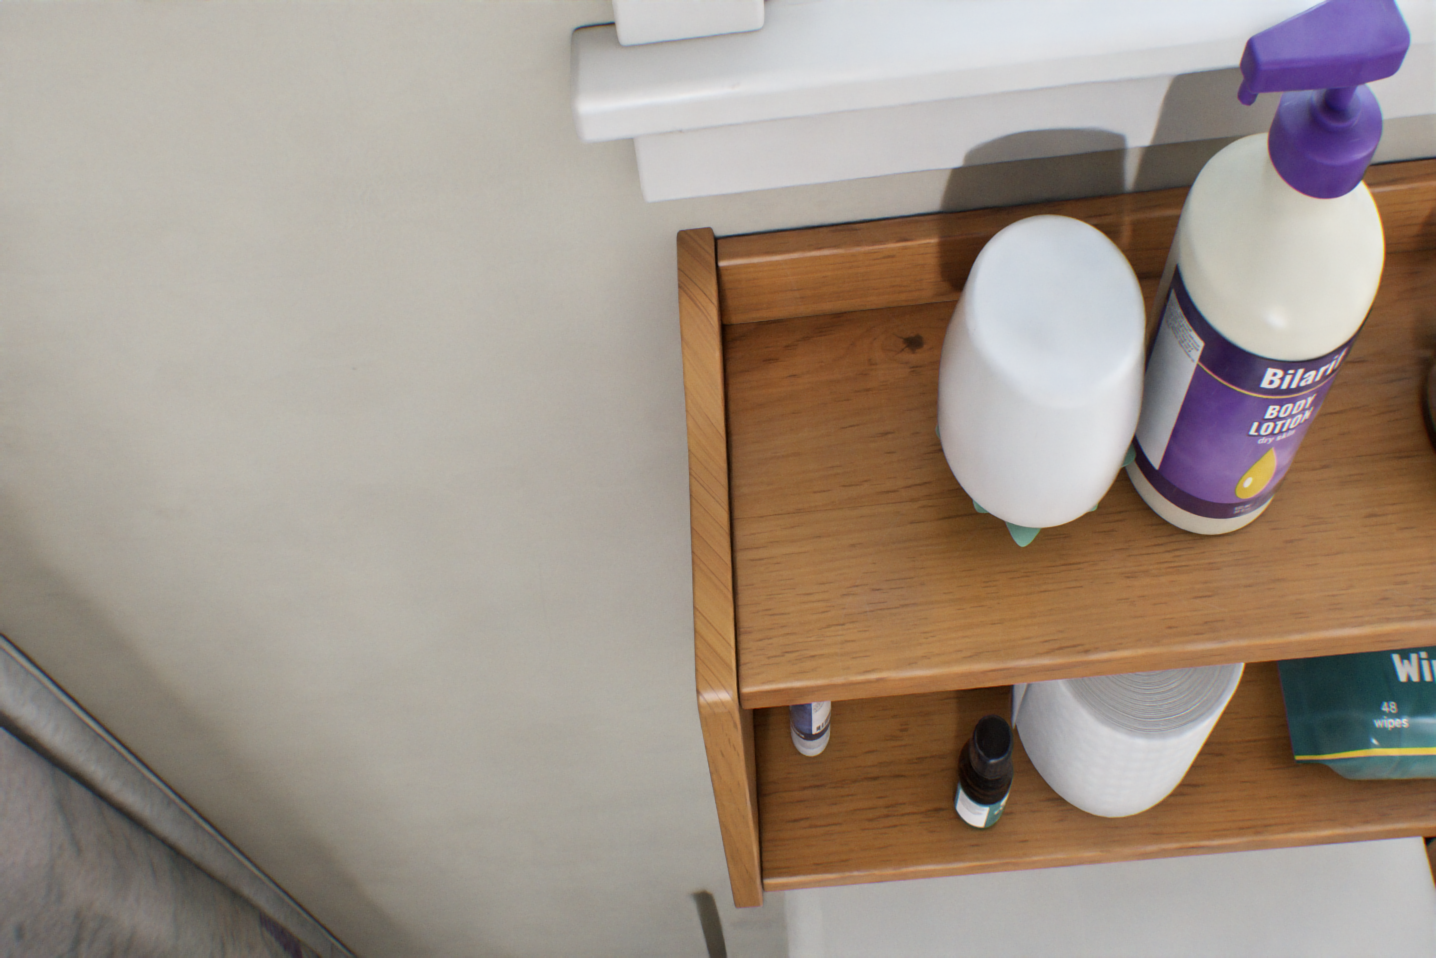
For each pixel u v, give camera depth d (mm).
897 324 604
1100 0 472
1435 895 974
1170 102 518
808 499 573
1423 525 543
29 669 869
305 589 816
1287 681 743
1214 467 507
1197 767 754
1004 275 485
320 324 618
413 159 539
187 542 766
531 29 491
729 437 589
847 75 472
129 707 938
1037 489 492
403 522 760
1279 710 763
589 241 583
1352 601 533
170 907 1027
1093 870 999
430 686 936
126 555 774
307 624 853
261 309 608
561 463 721
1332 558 541
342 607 837
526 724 997
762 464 582
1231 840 736
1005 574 551
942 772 766
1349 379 573
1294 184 422
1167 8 468
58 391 648
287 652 883
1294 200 430
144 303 600
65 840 891
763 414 592
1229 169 457
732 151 527
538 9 484
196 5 475
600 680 942
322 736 995
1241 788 747
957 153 534
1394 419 563
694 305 566
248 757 1020
